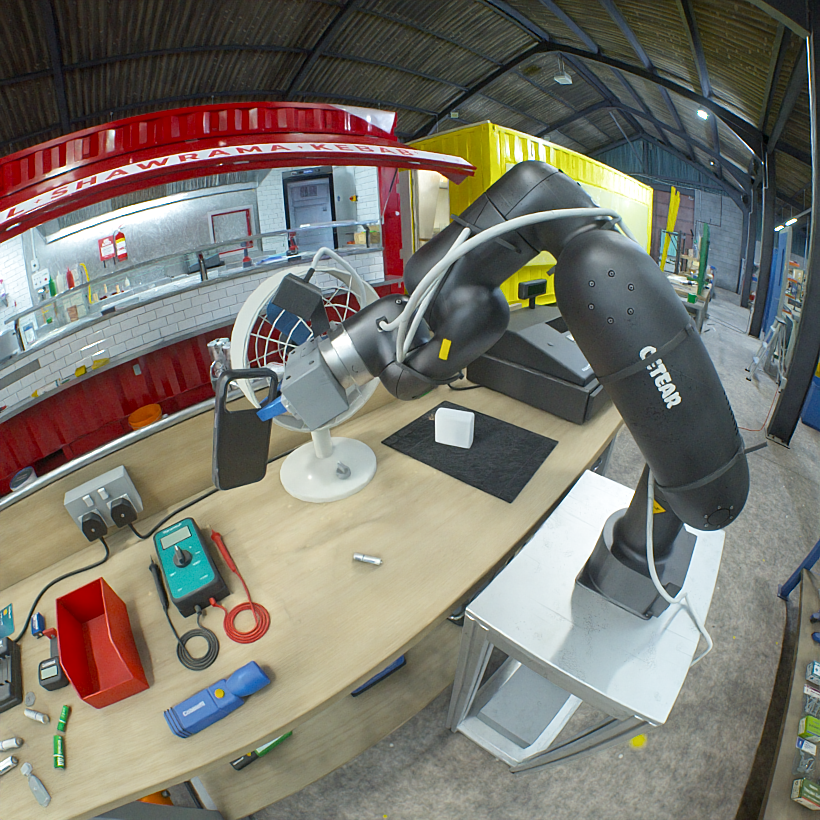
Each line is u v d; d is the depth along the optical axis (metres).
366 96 6.388
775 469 1.705
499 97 7.491
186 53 2.913
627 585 0.366
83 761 0.142
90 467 0.465
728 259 9.720
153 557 0.490
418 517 0.593
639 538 0.360
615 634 0.347
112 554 0.478
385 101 6.745
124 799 0.130
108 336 1.981
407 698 0.831
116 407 2.272
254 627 0.400
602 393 0.813
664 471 0.219
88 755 0.153
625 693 0.273
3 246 1.941
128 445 0.519
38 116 1.963
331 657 0.374
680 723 0.660
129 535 0.526
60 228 2.490
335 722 0.753
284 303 0.345
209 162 1.284
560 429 0.803
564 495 0.640
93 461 0.473
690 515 0.222
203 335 2.687
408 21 3.962
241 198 4.229
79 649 0.277
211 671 0.332
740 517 1.445
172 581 0.412
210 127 1.967
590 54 4.261
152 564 0.458
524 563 0.471
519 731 0.670
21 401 1.441
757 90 1.864
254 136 2.100
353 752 0.668
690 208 10.260
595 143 11.364
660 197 11.086
